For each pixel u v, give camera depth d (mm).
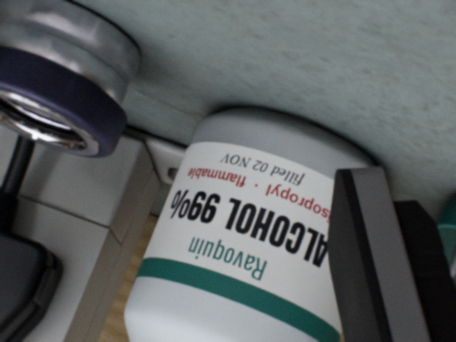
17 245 369
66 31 313
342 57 283
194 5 287
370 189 177
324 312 328
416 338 158
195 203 332
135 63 330
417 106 295
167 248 331
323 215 327
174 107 370
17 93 306
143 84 360
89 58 314
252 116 336
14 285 365
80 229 395
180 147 405
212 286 319
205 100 352
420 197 363
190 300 320
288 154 328
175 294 322
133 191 409
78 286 389
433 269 172
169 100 365
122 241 421
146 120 395
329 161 330
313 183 327
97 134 316
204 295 319
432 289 169
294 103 326
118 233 408
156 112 382
